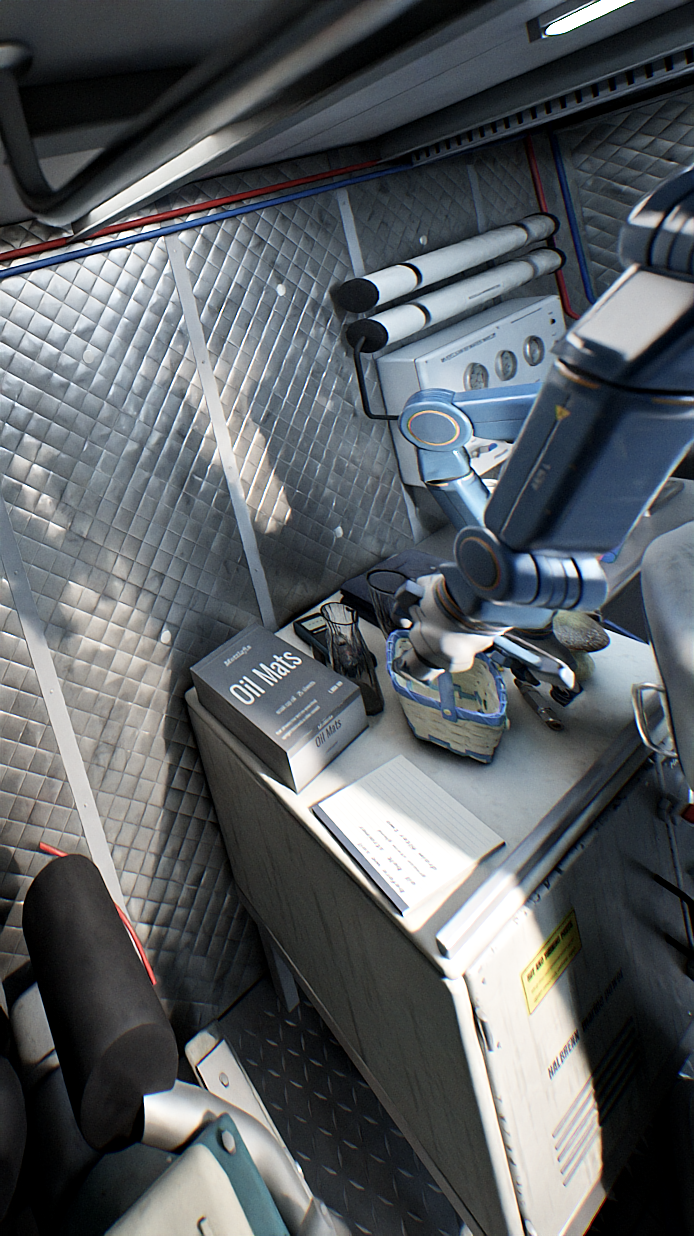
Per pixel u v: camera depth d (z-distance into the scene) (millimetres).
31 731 973
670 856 762
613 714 799
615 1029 703
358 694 883
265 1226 501
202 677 1002
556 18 612
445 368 1229
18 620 967
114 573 1041
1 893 948
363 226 1309
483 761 779
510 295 1525
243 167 1144
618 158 1563
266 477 1185
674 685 498
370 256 1317
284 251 1214
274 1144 569
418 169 1387
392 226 1347
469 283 1313
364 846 720
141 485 1066
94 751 1019
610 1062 697
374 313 1319
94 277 1034
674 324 292
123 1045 577
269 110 509
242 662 1010
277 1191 540
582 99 1020
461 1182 681
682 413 304
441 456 791
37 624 978
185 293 1109
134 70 429
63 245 994
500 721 745
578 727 795
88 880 752
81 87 413
